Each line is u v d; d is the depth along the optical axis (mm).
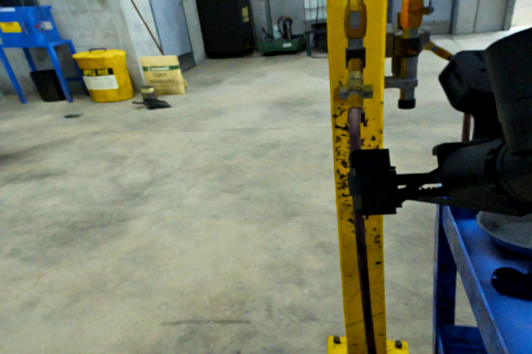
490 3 7683
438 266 837
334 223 2295
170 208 2591
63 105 5200
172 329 1684
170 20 6339
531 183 269
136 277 1997
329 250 2073
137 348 1617
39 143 3923
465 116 1293
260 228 2302
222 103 4828
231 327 1667
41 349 1661
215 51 7592
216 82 5891
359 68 889
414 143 3278
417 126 3628
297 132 3722
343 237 1188
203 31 7464
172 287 1910
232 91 5335
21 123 4571
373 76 974
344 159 1078
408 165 2916
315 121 3972
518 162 274
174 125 4174
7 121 4672
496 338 486
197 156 3361
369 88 949
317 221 2326
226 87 5565
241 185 2815
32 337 1721
